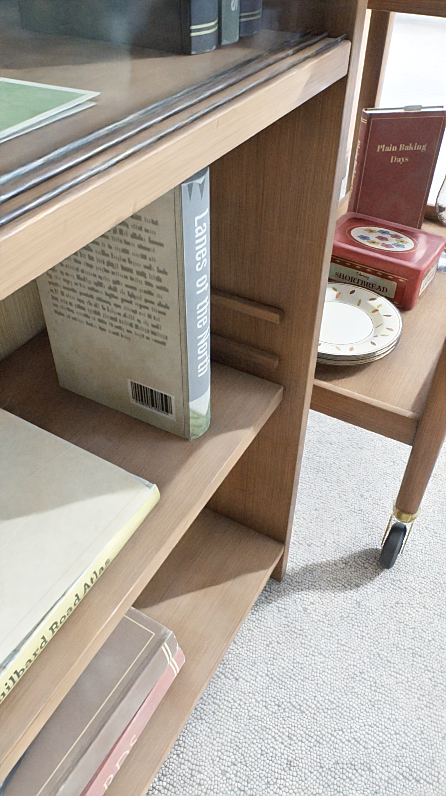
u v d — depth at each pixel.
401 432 0.699
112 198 0.224
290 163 0.448
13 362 0.602
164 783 0.623
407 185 0.990
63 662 0.381
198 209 0.393
